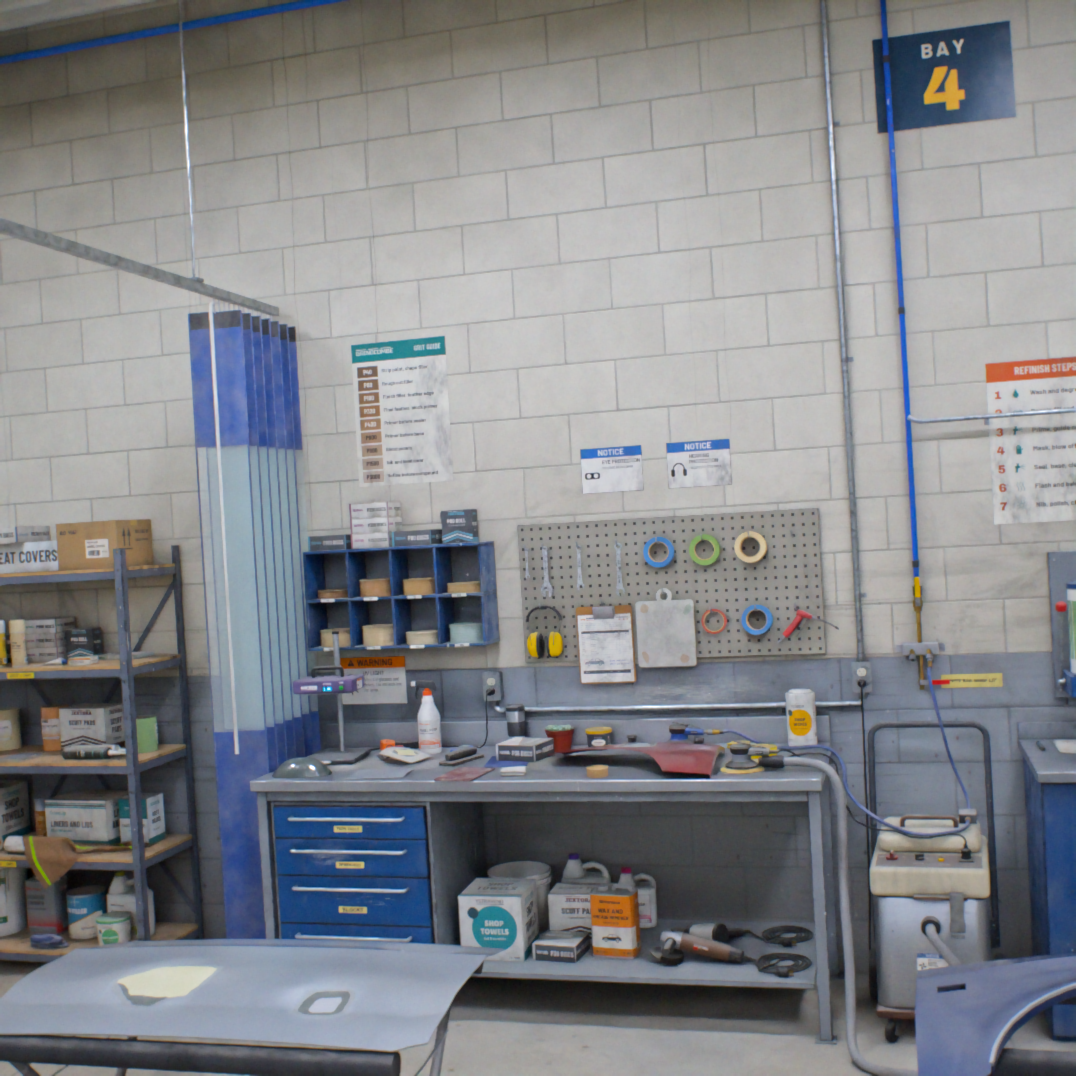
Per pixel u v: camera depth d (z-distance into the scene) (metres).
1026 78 4.711
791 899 5.015
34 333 5.849
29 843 5.436
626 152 5.111
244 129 5.546
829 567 4.945
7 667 5.469
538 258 5.217
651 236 5.093
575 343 5.185
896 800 4.901
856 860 4.945
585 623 5.172
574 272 5.179
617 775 4.532
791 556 4.960
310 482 5.506
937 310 4.816
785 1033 4.408
